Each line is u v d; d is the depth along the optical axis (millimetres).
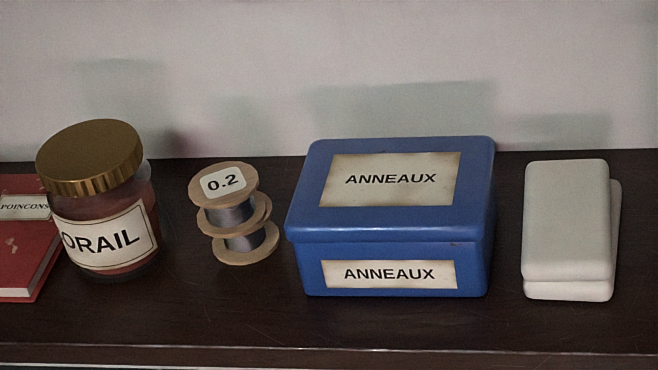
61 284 834
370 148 795
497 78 835
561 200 769
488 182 751
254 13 836
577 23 796
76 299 819
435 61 835
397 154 785
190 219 868
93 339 785
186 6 842
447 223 723
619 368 710
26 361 804
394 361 740
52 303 819
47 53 890
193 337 771
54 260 853
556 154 859
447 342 732
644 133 842
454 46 824
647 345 704
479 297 758
